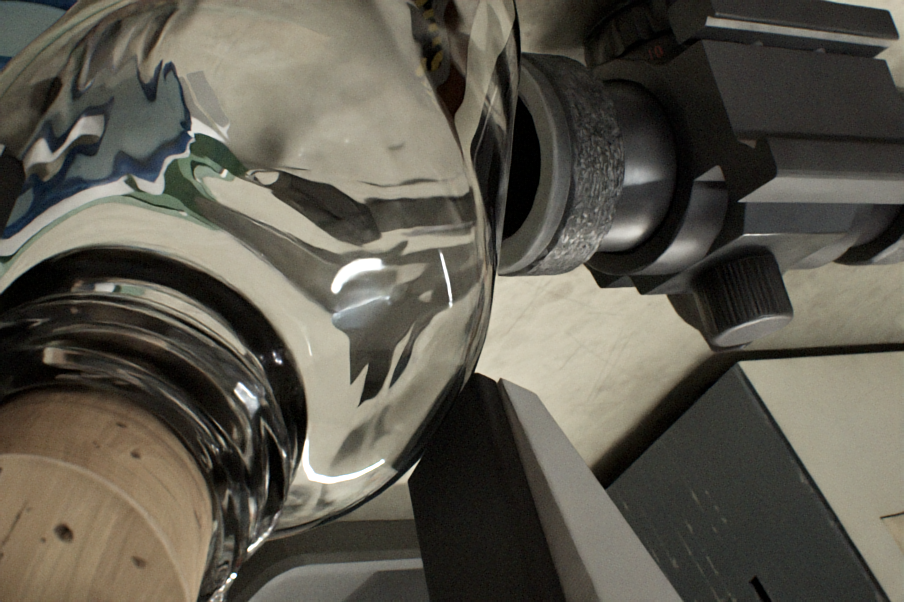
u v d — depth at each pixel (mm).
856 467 426
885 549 407
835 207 265
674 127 251
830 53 265
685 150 249
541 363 390
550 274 250
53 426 76
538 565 86
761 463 417
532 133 265
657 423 461
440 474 104
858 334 481
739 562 422
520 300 358
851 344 485
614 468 474
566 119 234
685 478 436
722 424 427
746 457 421
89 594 75
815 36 261
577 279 363
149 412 81
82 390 81
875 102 267
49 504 74
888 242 292
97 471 73
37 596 76
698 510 432
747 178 239
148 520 73
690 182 248
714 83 244
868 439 440
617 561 87
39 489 73
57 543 74
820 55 263
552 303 367
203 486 81
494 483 95
